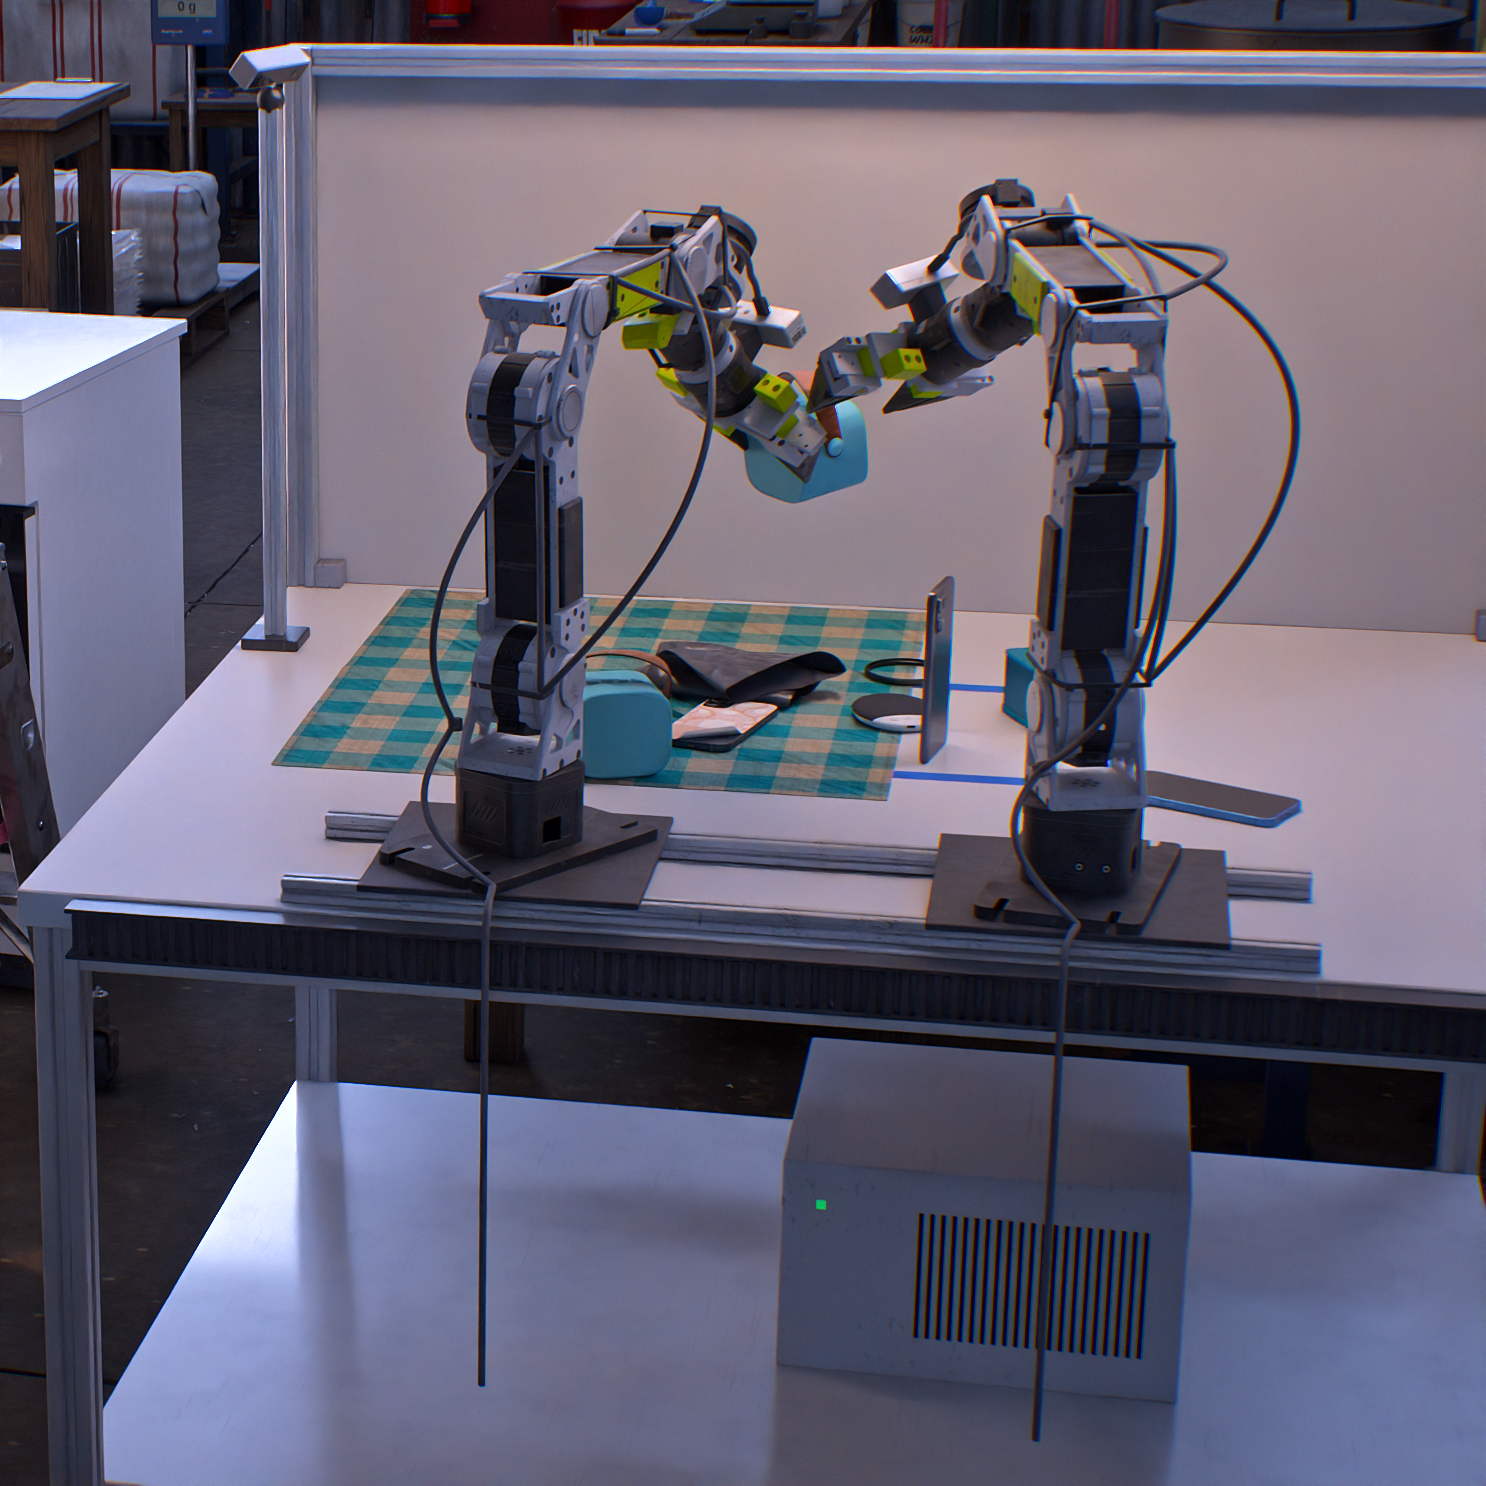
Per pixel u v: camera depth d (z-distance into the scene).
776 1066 4.717
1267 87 3.567
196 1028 4.887
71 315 5.312
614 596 3.883
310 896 2.952
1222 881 2.886
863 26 10.975
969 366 3.056
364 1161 3.873
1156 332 2.720
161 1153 4.485
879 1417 3.295
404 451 3.902
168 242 9.395
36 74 10.930
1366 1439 3.237
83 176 8.702
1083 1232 3.283
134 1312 4.059
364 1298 3.553
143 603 5.204
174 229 9.380
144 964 2.961
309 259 3.835
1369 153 3.561
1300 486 3.672
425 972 2.901
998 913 2.824
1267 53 3.548
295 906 2.951
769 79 3.658
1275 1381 3.347
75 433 4.908
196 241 9.416
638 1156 3.871
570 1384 3.369
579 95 3.742
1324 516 3.674
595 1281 3.579
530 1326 3.487
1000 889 2.848
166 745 3.390
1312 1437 3.243
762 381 3.124
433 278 3.838
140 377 5.110
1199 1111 4.547
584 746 3.244
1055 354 2.770
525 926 2.899
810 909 2.860
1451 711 3.414
